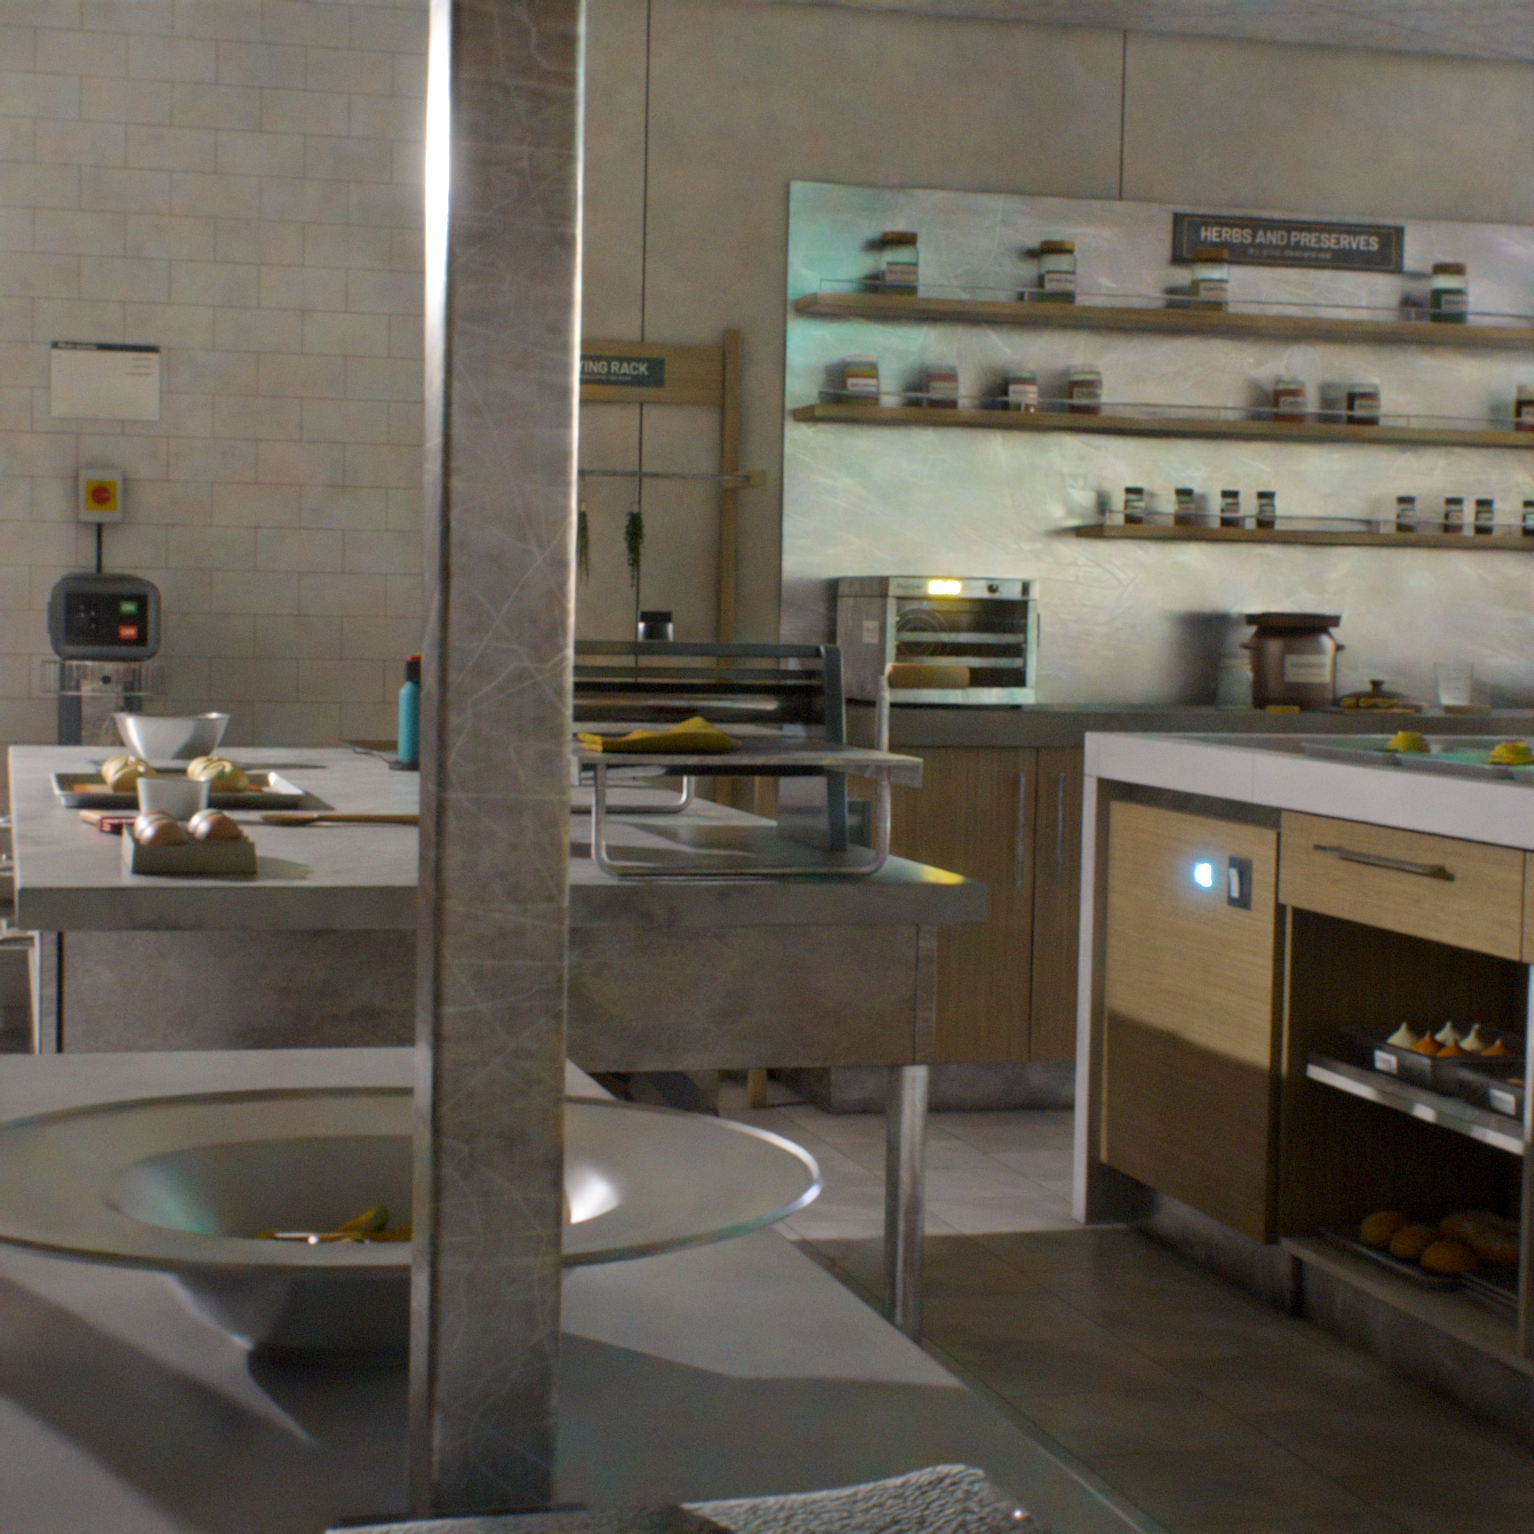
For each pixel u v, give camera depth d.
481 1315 0.631
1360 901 4.355
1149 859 5.154
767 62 6.847
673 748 2.748
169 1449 0.733
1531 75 7.364
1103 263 7.080
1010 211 7.011
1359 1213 4.694
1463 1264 4.351
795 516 6.912
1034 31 7.015
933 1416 0.778
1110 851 5.335
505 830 0.626
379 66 6.613
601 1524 0.601
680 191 6.810
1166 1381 4.283
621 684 3.096
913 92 6.944
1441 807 4.051
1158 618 7.167
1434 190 7.312
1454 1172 4.735
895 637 6.514
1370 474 7.295
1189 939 4.978
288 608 6.625
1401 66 7.270
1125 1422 4.061
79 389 6.475
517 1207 0.631
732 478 6.596
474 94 0.616
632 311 6.795
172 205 6.510
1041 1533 0.607
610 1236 0.775
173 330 6.526
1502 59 7.341
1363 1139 4.689
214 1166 0.898
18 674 6.478
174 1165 0.887
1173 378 7.143
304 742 6.651
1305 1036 4.653
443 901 0.624
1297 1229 4.667
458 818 0.623
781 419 6.903
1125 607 7.143
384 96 6.620
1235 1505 3.691
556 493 0.625
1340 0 6.684
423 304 6.668
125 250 6.489
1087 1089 5.360
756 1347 0.846
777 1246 0.981
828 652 3.094
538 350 0.622
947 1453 0.744
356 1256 0.745
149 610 6.061
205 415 6.554
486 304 0.619
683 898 2.674
